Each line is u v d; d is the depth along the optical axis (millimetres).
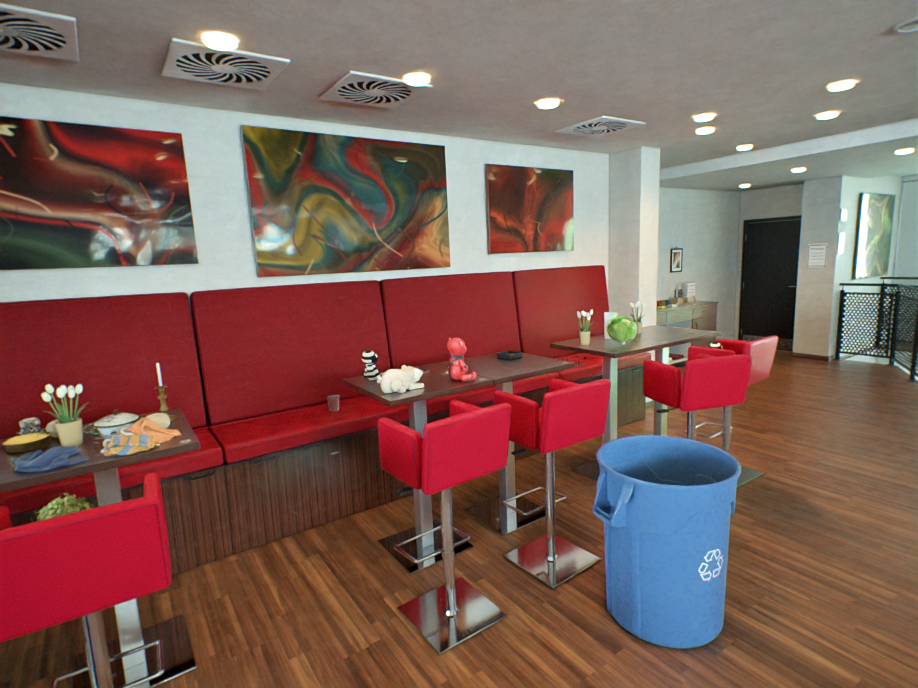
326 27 2306
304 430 3312
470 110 3695
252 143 3545
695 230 8251
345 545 3268
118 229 3178
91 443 2174
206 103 3319
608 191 5656
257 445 3153
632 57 2818
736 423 5202
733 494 2267
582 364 4847
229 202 3552
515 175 4846
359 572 2981
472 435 2264
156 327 3285
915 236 8489
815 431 4905
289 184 3709
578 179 5382
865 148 5212
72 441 2143
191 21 2212
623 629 2456
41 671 2373
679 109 3925
